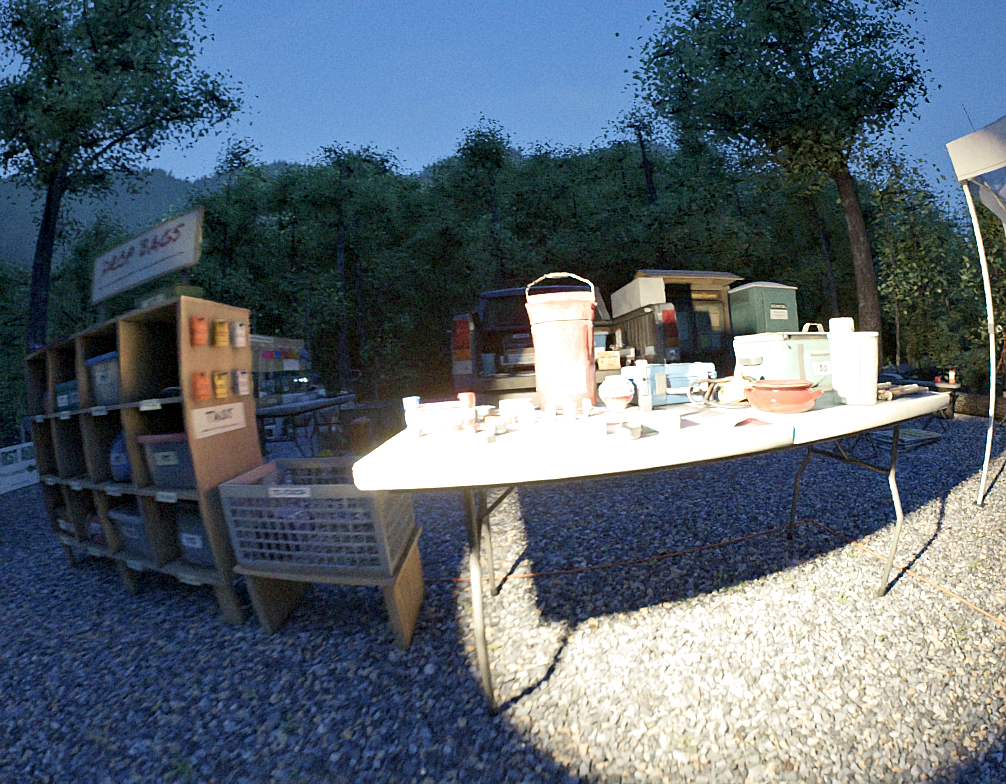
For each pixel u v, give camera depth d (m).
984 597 0.443
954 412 2.689
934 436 1.988
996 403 1.920
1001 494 0.851
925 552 0.874
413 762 0.603
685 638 0.975
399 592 1.073
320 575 1.006
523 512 2.269
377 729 0.701
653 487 2.461
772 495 1.951
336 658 0.972
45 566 0.898
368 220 25.533
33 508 1.544
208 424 1.065
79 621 0.689
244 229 19.753
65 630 0.593
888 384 0.928
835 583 0.986
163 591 1.140
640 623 1.097
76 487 0.954
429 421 0.941
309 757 0.558
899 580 0.818
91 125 2.328
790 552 1.304
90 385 0.996
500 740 0.679
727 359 6.220
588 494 2.483
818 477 2.061
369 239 19.334
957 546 0.779
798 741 0.453
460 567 1.630
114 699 0.454
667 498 2.234
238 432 1.242
